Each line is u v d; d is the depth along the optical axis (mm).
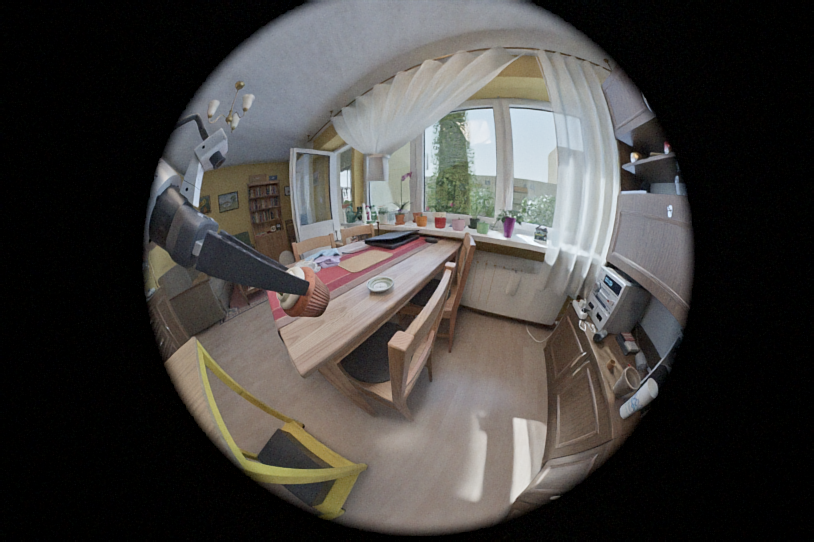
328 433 331
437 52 464
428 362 643
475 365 822
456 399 604
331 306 378
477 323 1225
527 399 487
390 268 640
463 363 852
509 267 1019
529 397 494
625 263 262
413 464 250
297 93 610
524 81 426
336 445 280
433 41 346
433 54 491
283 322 274
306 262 542
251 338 708
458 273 1017
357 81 759
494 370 755
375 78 767
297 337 248
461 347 991
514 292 1003
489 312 1319
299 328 275
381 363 466
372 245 935
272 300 346
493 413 474
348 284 499
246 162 1346
